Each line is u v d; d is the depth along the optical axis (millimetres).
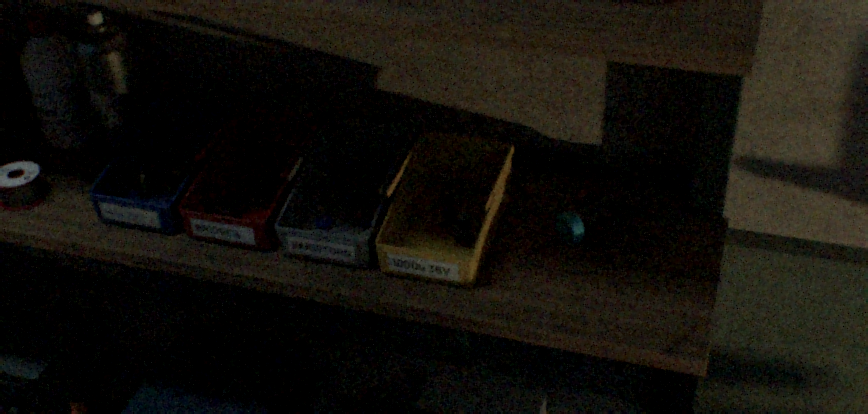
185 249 1102
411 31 822
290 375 1379
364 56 1199
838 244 1141
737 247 1187
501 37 799
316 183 1148
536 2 827
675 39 763
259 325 1517
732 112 1028
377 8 832
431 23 812
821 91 1042
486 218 1033
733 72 753
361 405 1491
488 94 1174
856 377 1243
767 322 1238
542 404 1311
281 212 1070
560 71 1126
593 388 1369
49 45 1210
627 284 1020
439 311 1002
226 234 1087
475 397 1326
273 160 1224
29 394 1435
